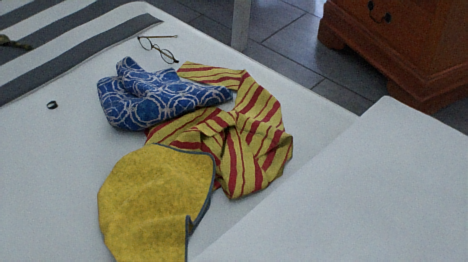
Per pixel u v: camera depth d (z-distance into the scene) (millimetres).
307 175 645
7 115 888
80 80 959
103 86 920
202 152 788
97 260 684
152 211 727
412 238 562
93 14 1118
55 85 948
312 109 905
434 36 1440
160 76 941
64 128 866
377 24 1638
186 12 2075
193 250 695
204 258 573
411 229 571
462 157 654
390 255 546
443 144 671
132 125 837
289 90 943
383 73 1662
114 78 937
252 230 590
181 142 813
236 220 731
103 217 719
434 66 1502
